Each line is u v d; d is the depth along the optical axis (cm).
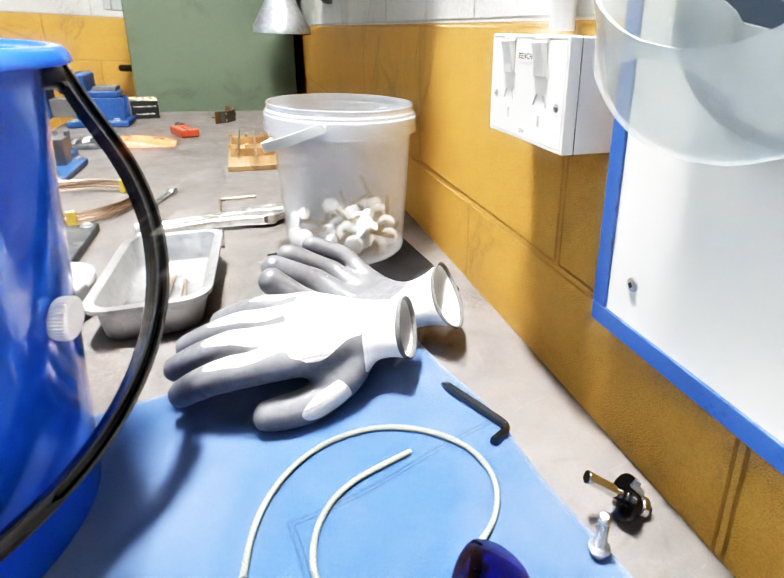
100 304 48.7
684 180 28.2
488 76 53.9
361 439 38.0
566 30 37.7
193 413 39.8
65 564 28.3
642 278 32.0
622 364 37.4
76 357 30.0
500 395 43.6
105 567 28.3
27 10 230.6
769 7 22.7
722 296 26.5
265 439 37.6
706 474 30.8
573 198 41.3
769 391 24.4
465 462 36.4
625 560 30.1
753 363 25.1
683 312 29.1
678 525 32.5
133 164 33.7
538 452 37.7
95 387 42.3
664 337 30.7
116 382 43.0
